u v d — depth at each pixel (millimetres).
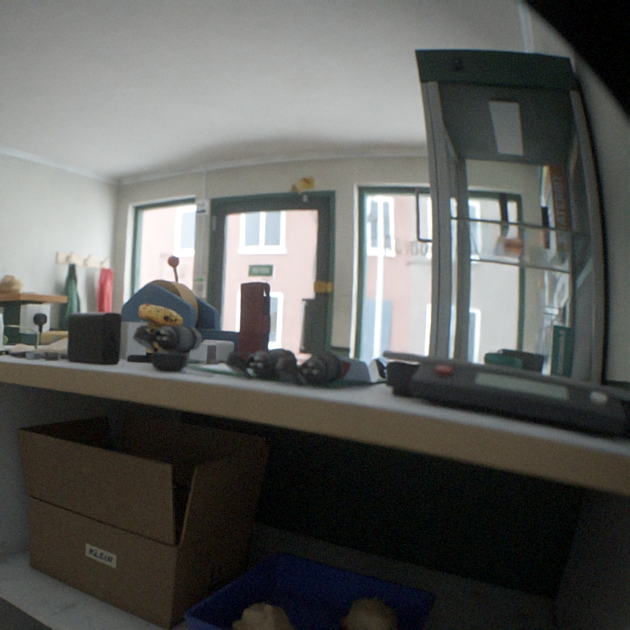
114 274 4752
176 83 2426
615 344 635
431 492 903
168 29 1826
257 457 793
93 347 654
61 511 814
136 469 680
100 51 2063
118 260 4698
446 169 853
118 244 4672
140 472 678
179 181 4135
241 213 3824
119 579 756
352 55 1816
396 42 1588
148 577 721
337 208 3310
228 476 732
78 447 738
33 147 3561
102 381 573
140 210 4552
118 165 4058
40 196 3935
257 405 455
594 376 724
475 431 334
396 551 962
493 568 826
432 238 913
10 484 911
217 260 4032
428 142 863
